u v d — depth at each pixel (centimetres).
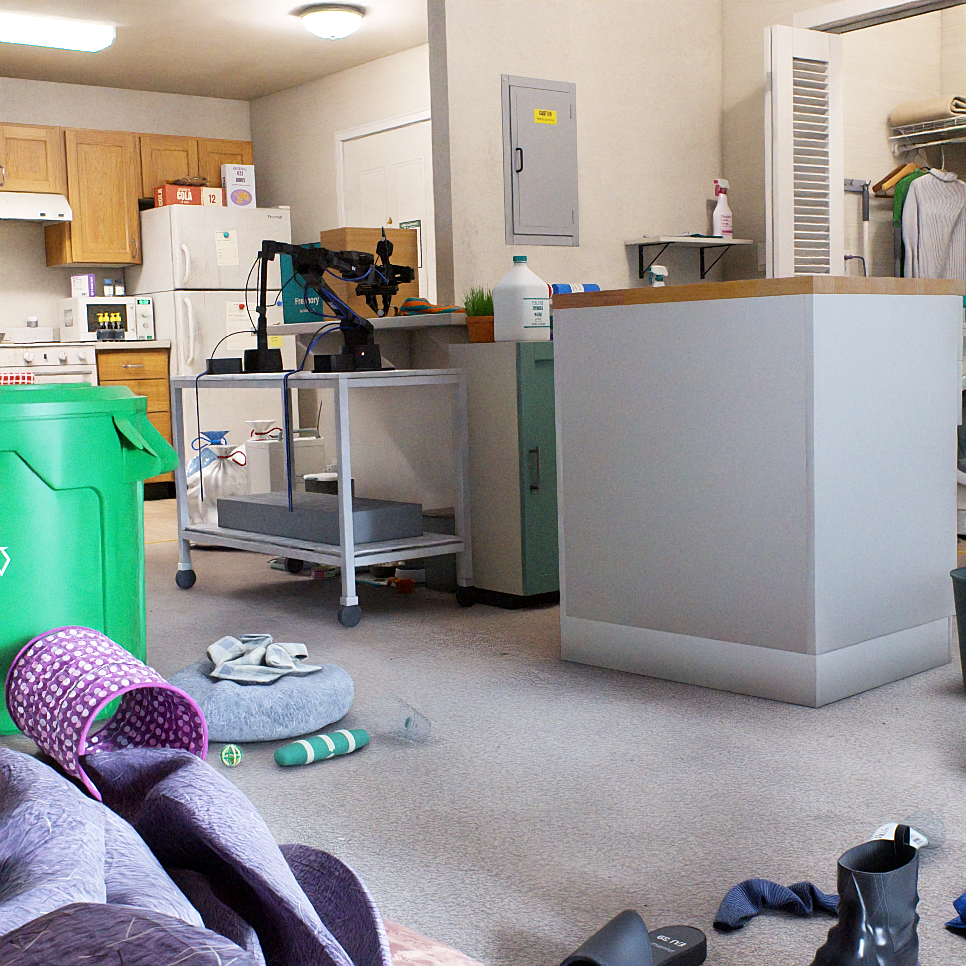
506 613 426.6
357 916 77.5
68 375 766.8
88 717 245.1
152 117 858.2
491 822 237.0
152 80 823.4
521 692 326.9
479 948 186.9
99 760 94.6
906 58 610.4
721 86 590.1
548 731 292.6
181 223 793.1
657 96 567.3
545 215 533.0
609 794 250.0
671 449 327.2
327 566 510.7
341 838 231.2
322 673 298.9
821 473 301.1
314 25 665.3
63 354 762.4
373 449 540.2
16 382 743.4
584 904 200.7
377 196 795.5
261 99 886.1
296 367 845.4
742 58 580.6
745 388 310.4
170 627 420.6
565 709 310.2
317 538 434.8
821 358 298.9
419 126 758.9
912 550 328.5
